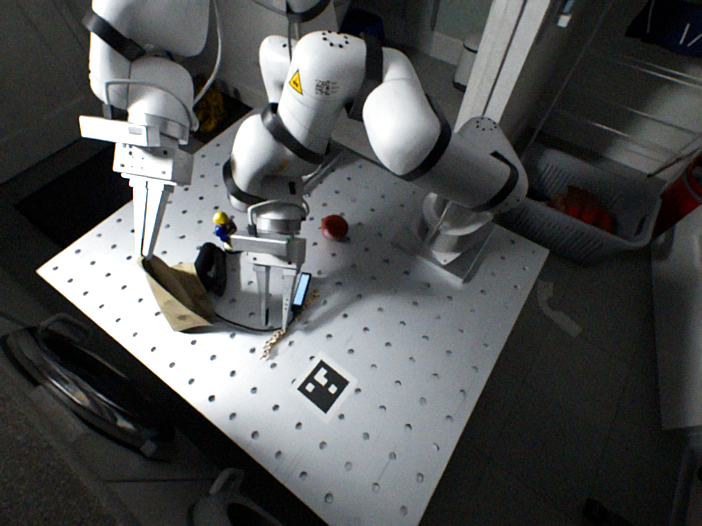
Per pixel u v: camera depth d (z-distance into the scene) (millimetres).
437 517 1129
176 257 773
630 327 1460
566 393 1325
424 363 659
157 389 1320
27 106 1743
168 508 645
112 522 387
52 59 1736
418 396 629
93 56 455
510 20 1039
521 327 1455
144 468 722
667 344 1357
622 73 1683
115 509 403
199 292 695
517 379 1349
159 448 789
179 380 640
